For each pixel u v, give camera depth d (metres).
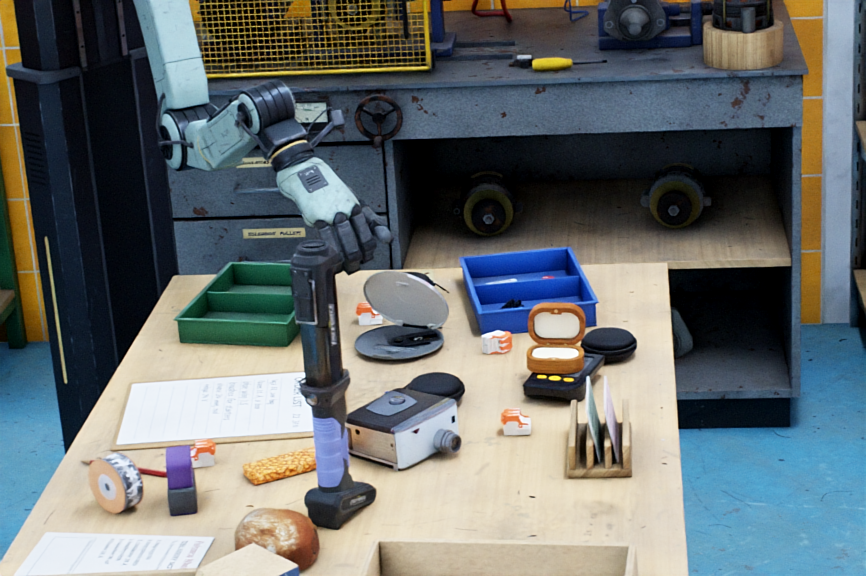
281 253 4.403
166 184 3.547
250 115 2.877
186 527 2.365
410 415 2.497
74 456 2.573
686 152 4.894
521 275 3.102
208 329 2.908
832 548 3.945
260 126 2.884
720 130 4.867
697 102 4.180
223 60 4.478
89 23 3.354
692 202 4.501
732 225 4.548
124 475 2.385
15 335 5.205
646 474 2.427
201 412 2.670
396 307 2.895
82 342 3.487
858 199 4.902
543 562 1.967
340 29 4.246
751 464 4.321
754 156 4.883
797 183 4.246
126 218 3.491
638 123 4.207
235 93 4.242
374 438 2.483
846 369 4.777
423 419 2.482
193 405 2.694
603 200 4.775
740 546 3.975
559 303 2.698
